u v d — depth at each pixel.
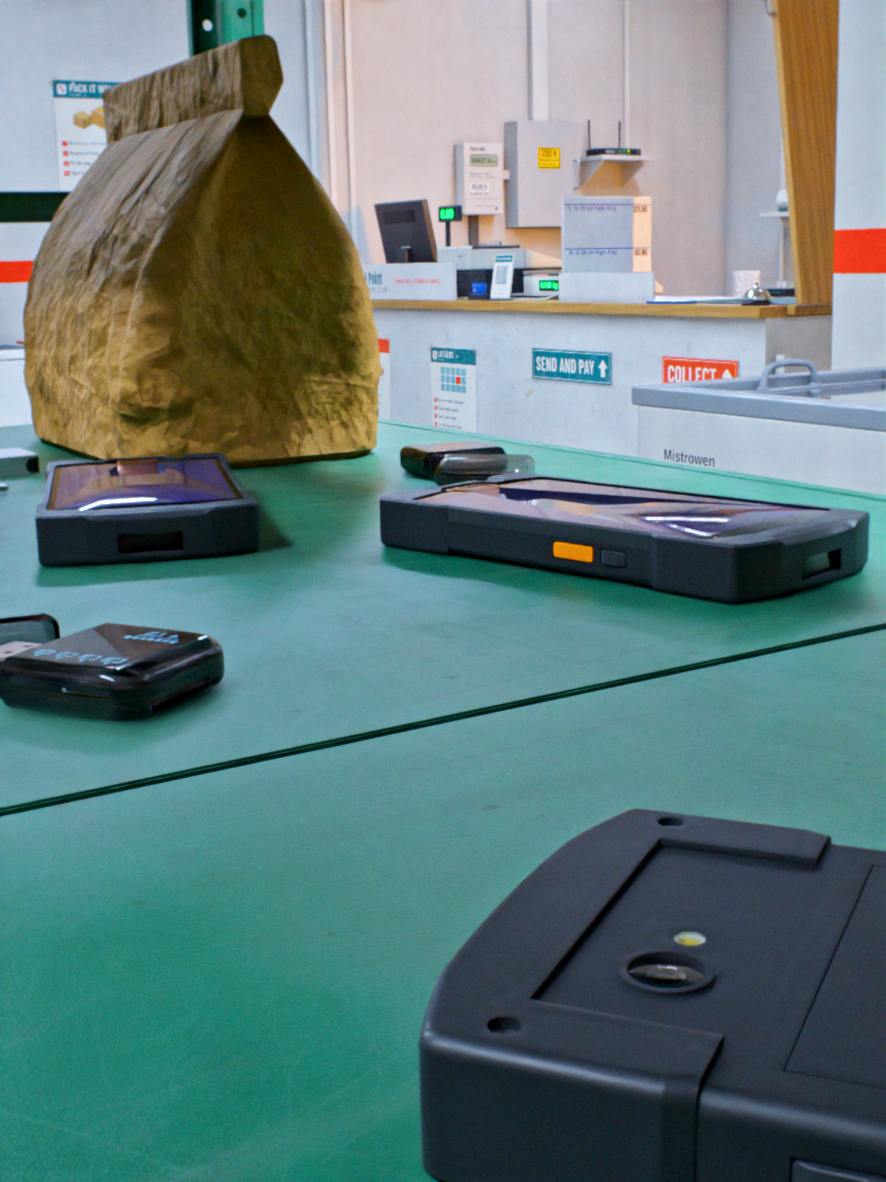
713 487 0.634
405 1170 0.162
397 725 0.319
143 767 0.296
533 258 5.460
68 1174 0.163
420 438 0.833
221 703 0.338
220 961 0.213
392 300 5.624
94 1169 0.164
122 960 0.214
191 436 0.707
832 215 4.067
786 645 0.378
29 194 0.978
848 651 0.370
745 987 0.167
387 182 6.316
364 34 6.144
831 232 4.067
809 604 0.420
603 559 0.450
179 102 0.766
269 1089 0.179
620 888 0.193
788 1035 0.157
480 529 0.486
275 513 0.594
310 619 0.416
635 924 0.184
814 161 4.026
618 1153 0.150
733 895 0.192
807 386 2.475
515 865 0.244
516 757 0.297
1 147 5.449
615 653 0.373
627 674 0.354
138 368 0.691
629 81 6.892
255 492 0.650
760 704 0.328
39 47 5.460
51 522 0.494
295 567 0.488
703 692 0.338
